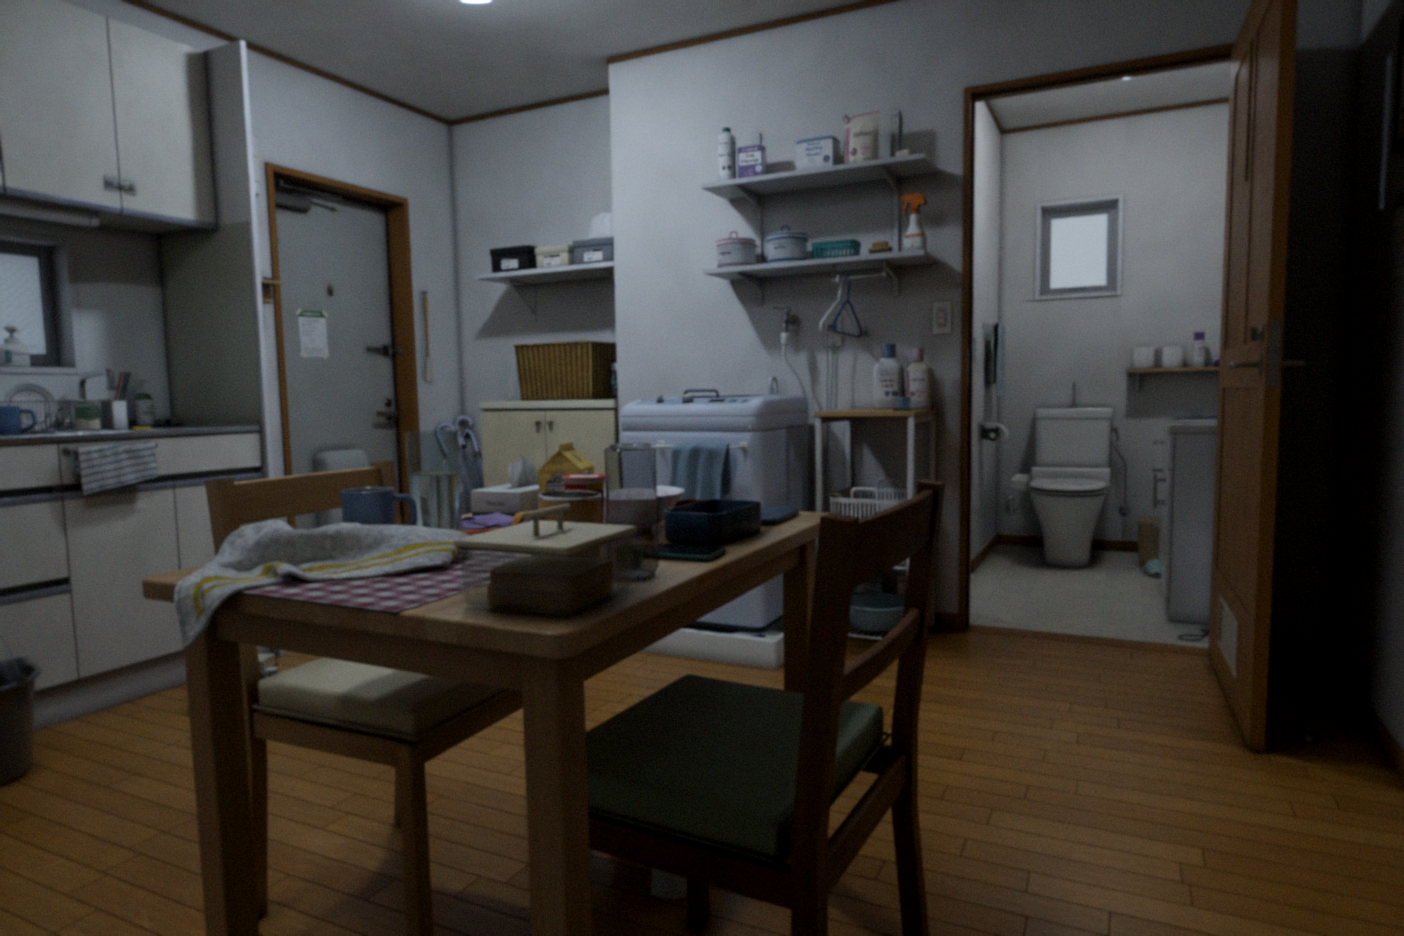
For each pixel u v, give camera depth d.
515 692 1.606
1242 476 2.389
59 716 2.531
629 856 1.086
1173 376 4.653
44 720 2.496
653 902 1.583
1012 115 4.651
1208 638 3.159
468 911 1.566
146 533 2.718
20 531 2.408
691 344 3.716
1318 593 2.794
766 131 3.478
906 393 3.212
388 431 4.414
